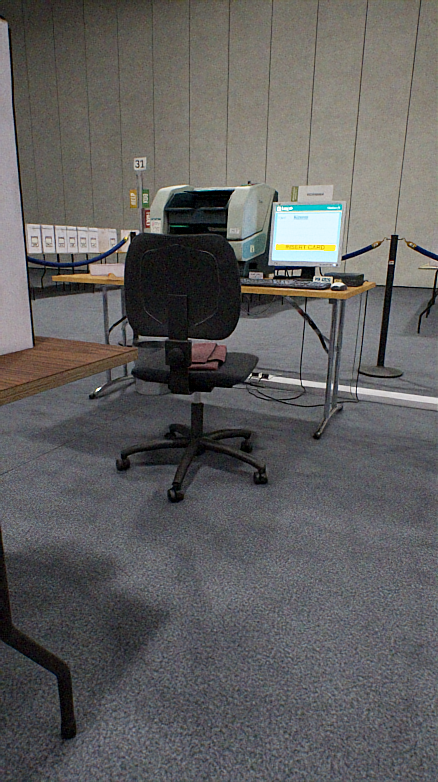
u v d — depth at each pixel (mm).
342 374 3708
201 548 1556
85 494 1872
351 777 894
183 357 1666
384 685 1083
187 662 1132
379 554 1545
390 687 1078
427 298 9463
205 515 1745
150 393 3095
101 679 1083
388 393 3088
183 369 1712
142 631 1219
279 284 2277
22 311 712
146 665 1121
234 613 1285
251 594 1356
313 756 929
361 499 1879
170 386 1745
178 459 2192
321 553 1543
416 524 1717
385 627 1248
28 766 901
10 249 678
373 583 1411
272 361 4074
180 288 1639
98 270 2815
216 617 1270
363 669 1123
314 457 2243
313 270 2612
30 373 596
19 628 1220
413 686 1082
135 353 747
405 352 4535
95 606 1299
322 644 1191
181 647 1173
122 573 1430
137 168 3119
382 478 2053
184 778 886
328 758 926
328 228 2463
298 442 2409
